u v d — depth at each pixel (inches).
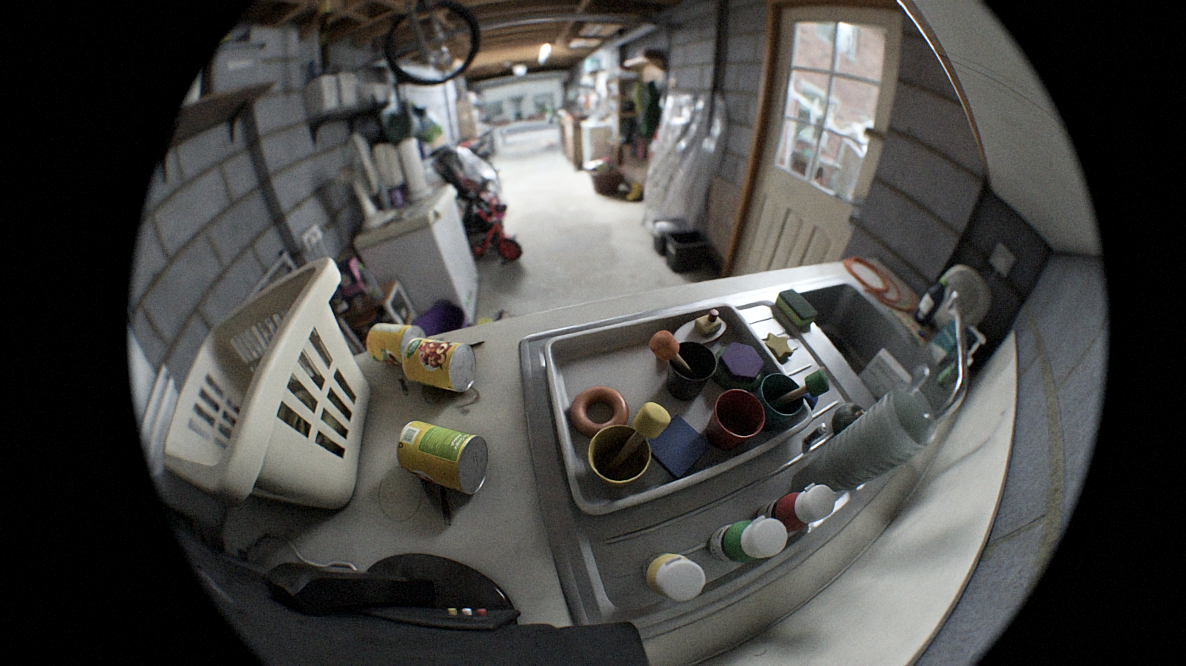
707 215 83.77
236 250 13.90
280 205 22.10
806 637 4.29
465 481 10.39
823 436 13.68
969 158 10.31
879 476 10.86
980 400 9.09
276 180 19.27
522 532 10.44
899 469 10.84
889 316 21.48
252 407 3.64
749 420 13.36
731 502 11.64
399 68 30.43
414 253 49.03
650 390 16.22
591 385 16.42
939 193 17.24
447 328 63.14
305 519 7.22
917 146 17.56
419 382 14.60
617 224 111.43
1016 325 8.47
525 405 15.28
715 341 17.68
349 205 50.07
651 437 10.68
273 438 4.83
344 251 45.85
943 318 19.53
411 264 50.37
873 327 23.19
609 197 135.33
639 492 11.97
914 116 15.52
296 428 9.68
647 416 10.52
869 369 21.04
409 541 8.95
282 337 5.97
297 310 7.11
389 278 50.10
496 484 12.02
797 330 19.78
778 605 7.28
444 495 10.90
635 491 12.07
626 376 16.91
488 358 17.73
